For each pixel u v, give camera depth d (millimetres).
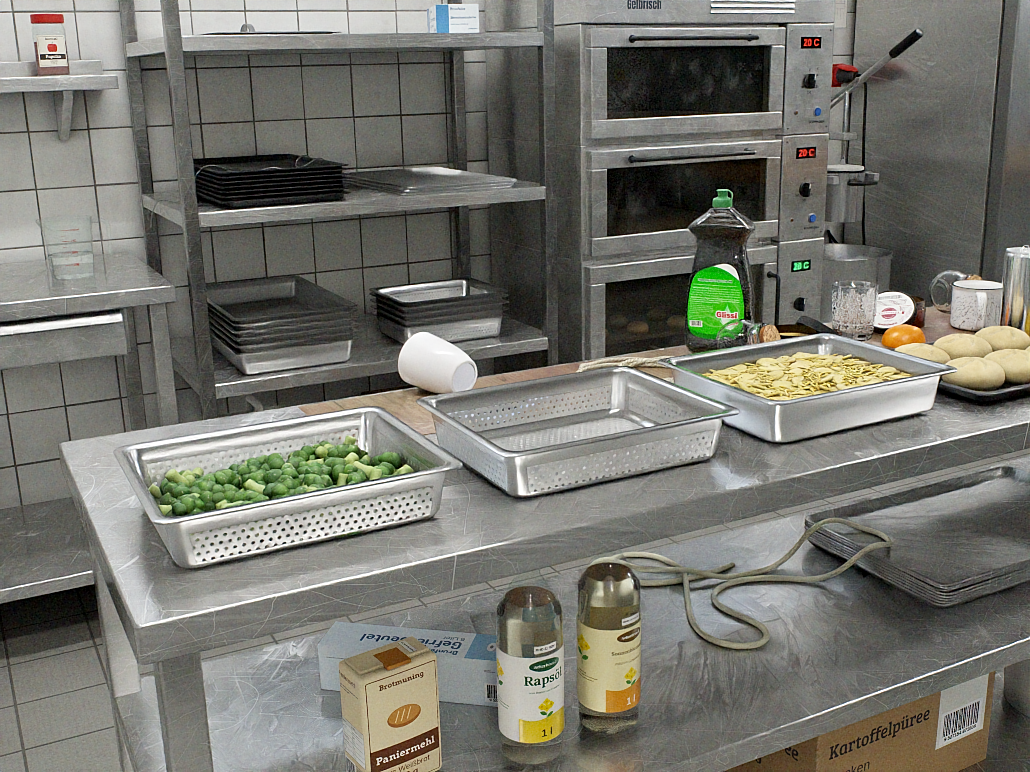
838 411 1450
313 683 1589
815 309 3566
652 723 1472
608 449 1293
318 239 3422
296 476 1241
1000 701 2081
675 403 1459
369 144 3426
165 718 1058
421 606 2948
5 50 2915
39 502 3181
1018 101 3624
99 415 3244
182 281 3264
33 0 2917
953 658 1612
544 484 1268
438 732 1366
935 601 1736
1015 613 1738
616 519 1217
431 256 3608
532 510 1240
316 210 2771
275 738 1458
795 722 1467
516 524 1202
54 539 2922
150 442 1292
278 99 3268
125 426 3286
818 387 1524
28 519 3059
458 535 1178
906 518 2018
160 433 1538
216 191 2781
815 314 3571
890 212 4132
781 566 1923
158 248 3165
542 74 2972
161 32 3079
